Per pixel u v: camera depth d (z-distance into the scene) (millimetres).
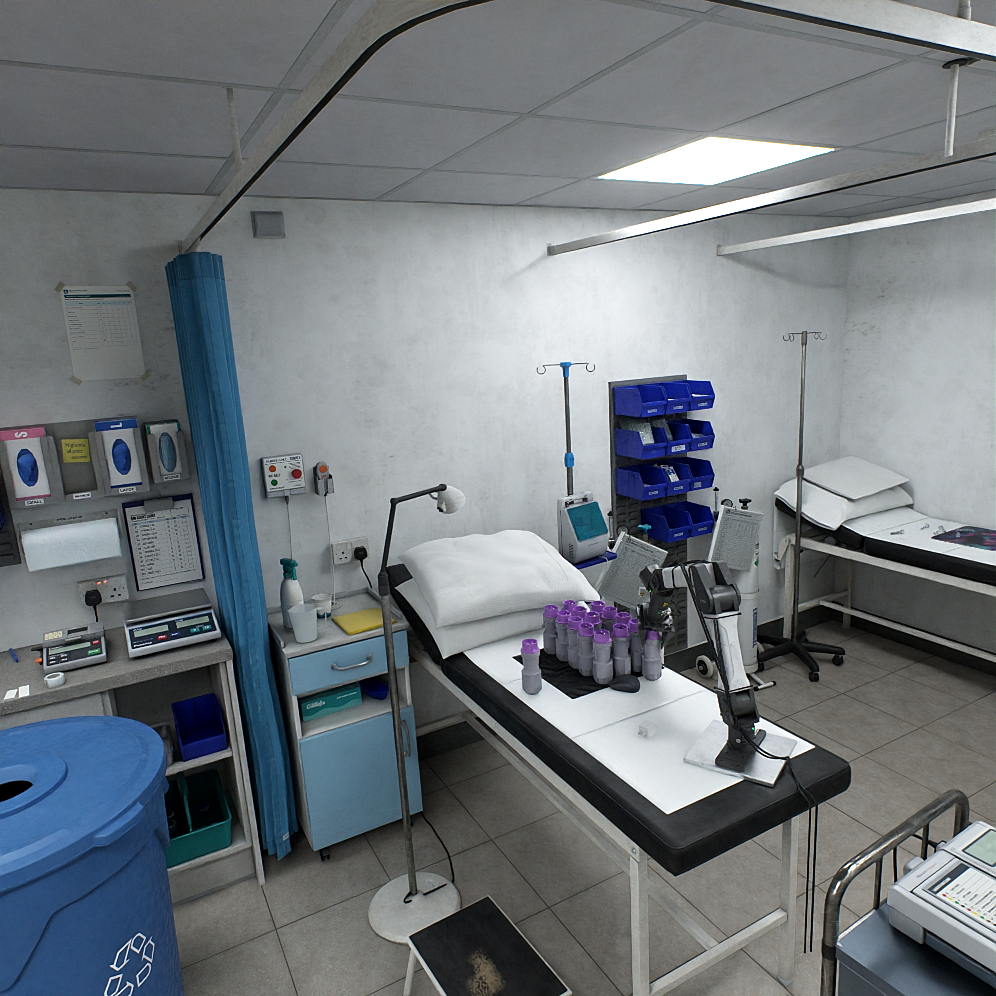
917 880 1308
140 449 2452
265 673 2436
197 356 2236
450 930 2025
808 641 3954
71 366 2385
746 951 2176
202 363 2244
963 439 3672
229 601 2399
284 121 1163
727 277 3668
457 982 1860
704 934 1948
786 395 4010
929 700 3519
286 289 2666
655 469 3445
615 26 1310
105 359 2427
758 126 2038
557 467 3363
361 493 2931
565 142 2087
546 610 2435
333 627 2618
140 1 1115
